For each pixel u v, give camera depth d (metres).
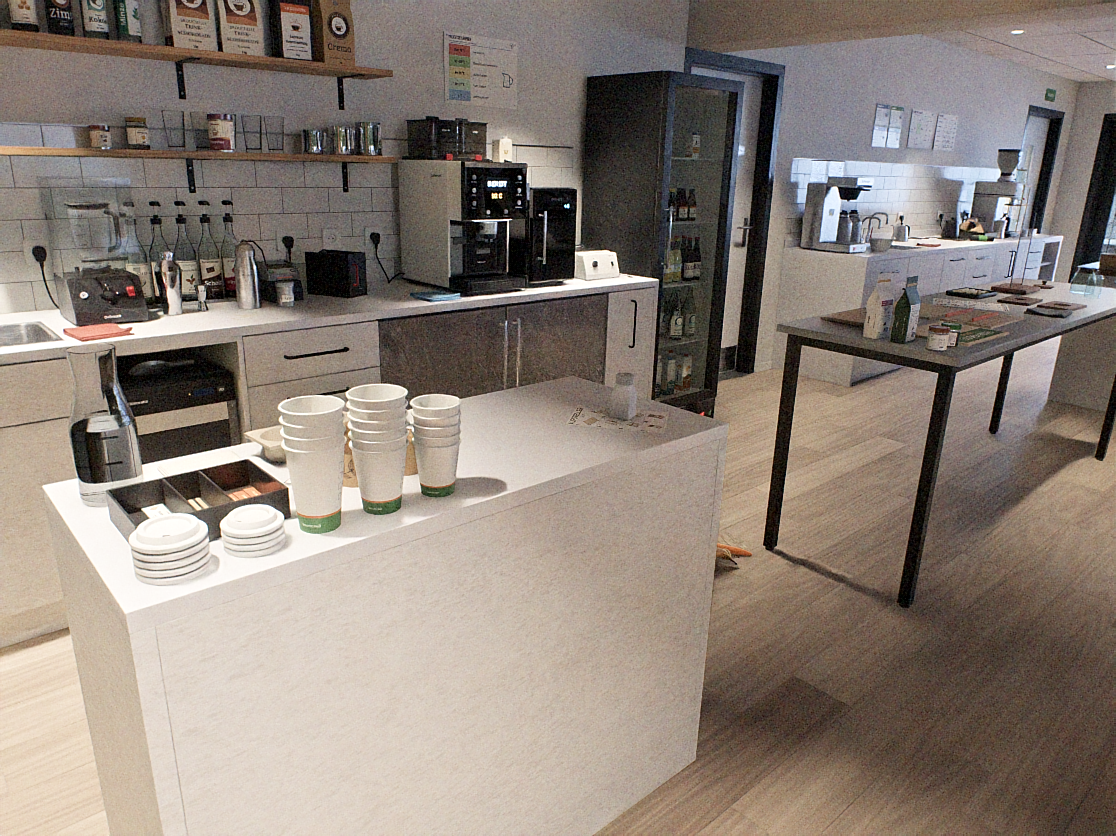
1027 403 5.218
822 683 2.297
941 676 2.343
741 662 2.386
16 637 2.366
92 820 1.748
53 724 2.039
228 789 1.094
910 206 6.831
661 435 1.620
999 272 6.866
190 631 1.000
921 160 6.761
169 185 2.888
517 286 3.362
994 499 3.644
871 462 4.069
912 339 2.590
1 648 2.343
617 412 1.712
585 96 4.101
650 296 3.850
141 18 2.698
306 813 1.197
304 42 2.964
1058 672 2.374
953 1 3.429
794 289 5.663
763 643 2.485
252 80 2.990
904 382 5.656
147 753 1.009
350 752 1.226
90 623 1.169
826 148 5.730
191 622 0.998
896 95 6.215
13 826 1.724
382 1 3.253
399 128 3.445
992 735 2.098
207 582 1.013
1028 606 2.738
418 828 1.370
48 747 1.959
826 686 2.284
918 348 2.502
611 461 1.476
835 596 2.772
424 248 3.375
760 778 1.930
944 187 7.189
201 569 1.032
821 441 4.366
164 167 2.862
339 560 1.125
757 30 4.154
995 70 7.316
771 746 2.039
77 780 1.858
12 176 2.566
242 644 1.054
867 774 1.951
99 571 1.031
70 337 2.328
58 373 2.228
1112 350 4.992
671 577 1.707
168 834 1.049
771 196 5.412
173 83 2.814
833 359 5.537
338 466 1.137
